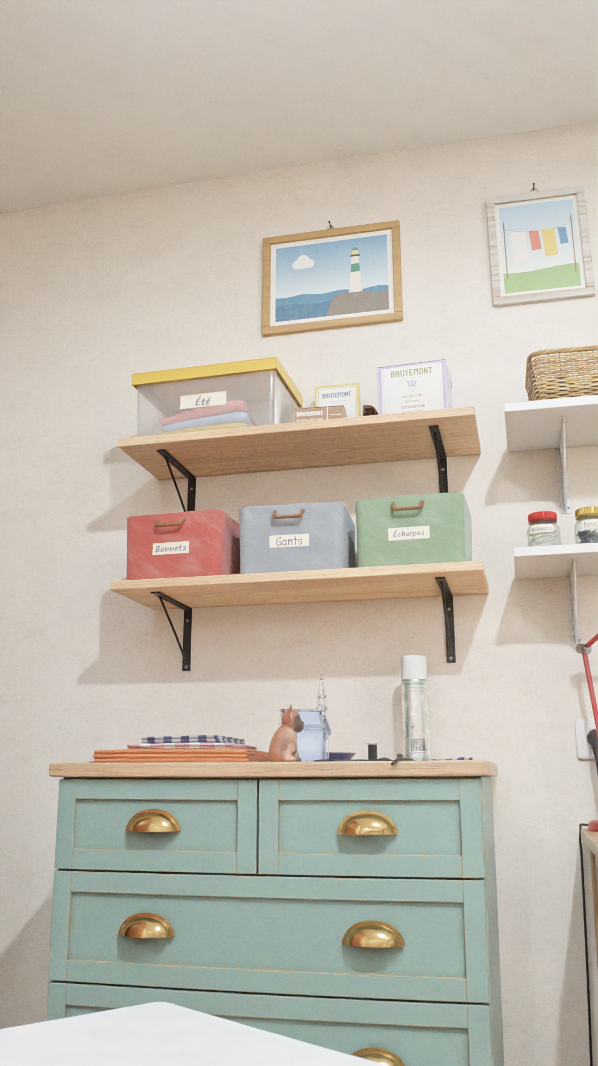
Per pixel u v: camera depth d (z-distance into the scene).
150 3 1.940
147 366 2.416
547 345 2.174
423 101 2.233
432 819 1.534
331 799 1.574
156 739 1.792
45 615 2.299
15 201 2.616
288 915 1.548
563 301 2.193
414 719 1.912
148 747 1.766
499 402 2.165
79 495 2.364
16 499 2.405
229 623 2.180
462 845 1.505
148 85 2.177
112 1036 0.811
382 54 2.085
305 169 2.461
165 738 1.785
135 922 1.578
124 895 1.621
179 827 1.620
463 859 1.499
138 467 2.345
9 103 2.229
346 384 2.206
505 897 1.887
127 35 2.025
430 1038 1.448
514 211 2.275
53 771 1.689
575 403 1.864
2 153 2.411
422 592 2.033
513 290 2.223
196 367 2.099
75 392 2.448
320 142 2.381
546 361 1.923
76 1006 1.590
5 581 2.350
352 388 2.200
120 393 2.414
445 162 2.366
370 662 2.079
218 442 2.061
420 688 1.930
